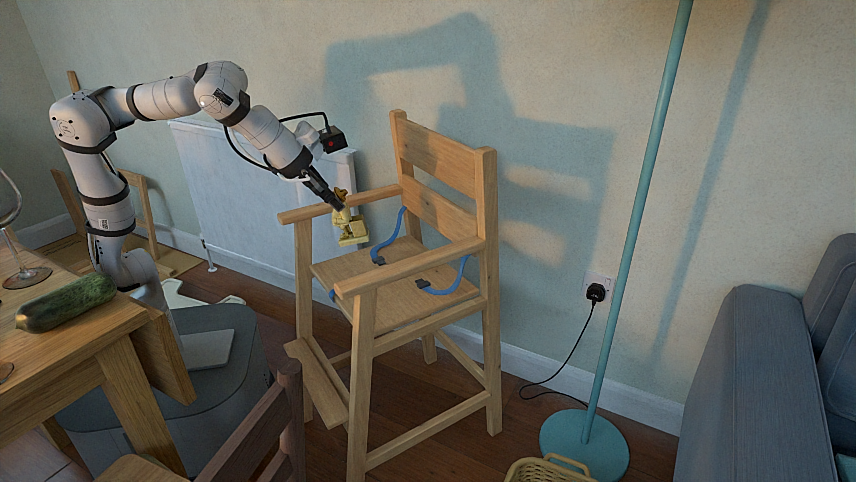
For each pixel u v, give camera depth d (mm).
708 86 1013
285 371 497
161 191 2310
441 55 1280
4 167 2298
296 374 498
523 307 1530
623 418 1502
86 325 768
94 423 1145
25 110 2317
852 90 902
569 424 1459
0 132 2253
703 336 1272
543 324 1521
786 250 1081
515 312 1556
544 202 1325
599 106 1139
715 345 1052
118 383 835
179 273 2251
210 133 1783
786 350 911
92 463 1201
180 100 837
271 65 1595
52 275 898
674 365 1355
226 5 1574
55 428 1400
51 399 752
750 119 1002
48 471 1366
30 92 2317
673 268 1229
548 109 1203
